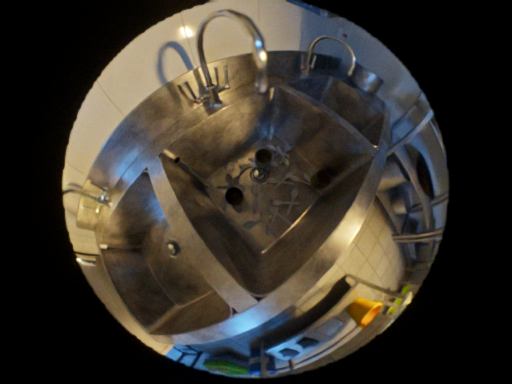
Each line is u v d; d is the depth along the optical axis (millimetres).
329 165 496
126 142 229
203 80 280
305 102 366
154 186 259
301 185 564
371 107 447
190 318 207
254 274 269
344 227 216
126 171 284
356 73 413
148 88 180
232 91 387
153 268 424
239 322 152
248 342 536
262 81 146
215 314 193
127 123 193
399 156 481
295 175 582
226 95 377
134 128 226
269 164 546
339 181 453
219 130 413
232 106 363
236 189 525
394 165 586
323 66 522
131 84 122
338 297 694
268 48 289
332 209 308
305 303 717
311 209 487
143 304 197
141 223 407
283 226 504
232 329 142
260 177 554
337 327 408
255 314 161
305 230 349
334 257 196
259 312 163
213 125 375
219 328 142
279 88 393
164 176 268
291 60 384
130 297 164
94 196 159
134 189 288
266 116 533
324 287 759
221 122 389
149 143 311
